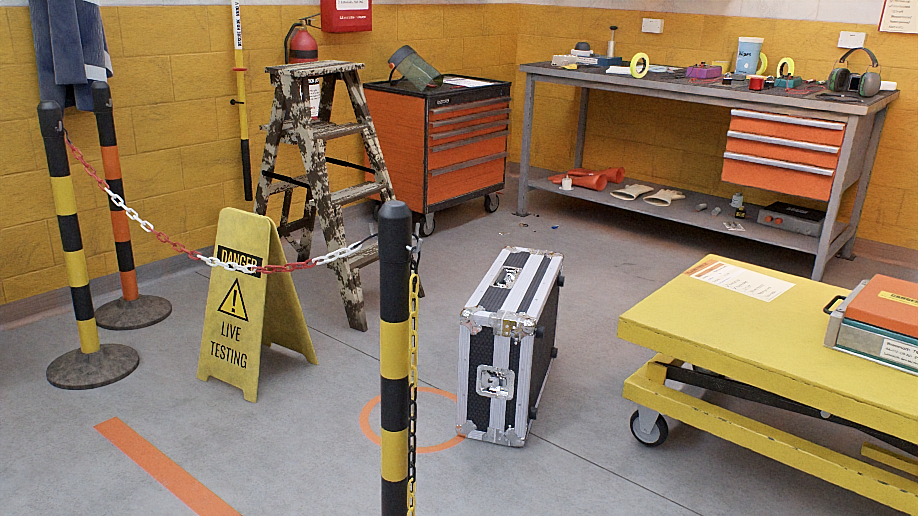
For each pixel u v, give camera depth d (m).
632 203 4.034
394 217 1.321
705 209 3.973
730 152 3.470
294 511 1.914
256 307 2.349
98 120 2.647
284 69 2.726
